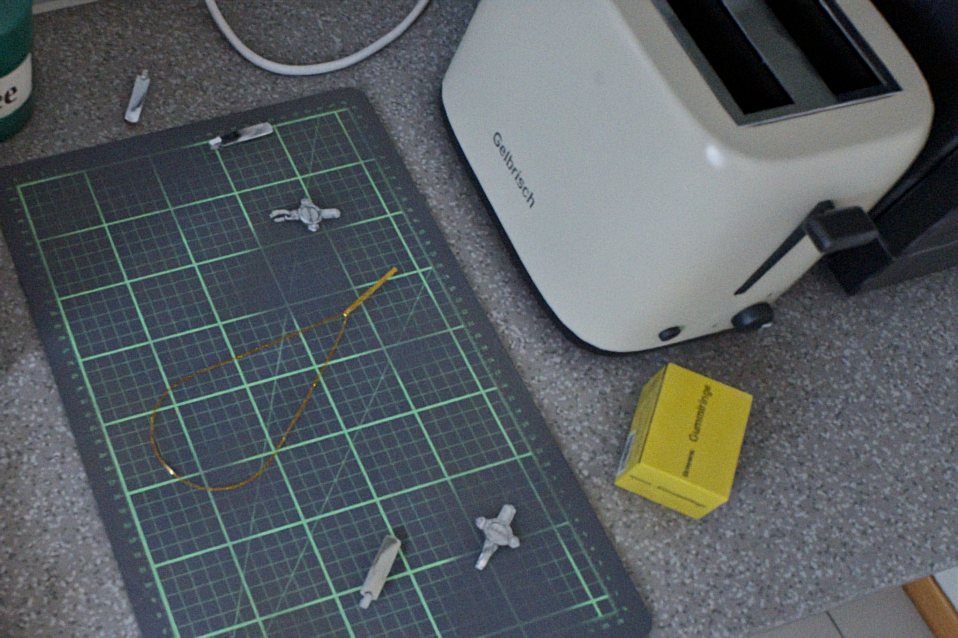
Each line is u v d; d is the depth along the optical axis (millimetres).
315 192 781
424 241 765
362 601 642
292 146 799
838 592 664
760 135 573
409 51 847
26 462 685
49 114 808
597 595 656
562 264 702
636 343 706
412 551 664
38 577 652
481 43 736
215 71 831
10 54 723
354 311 738
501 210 753
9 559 657
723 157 571
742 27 605
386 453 692
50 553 659
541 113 685
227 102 818
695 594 661
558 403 715
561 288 711
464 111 772
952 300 761
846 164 575
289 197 778
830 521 684
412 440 697
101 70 828
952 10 622
